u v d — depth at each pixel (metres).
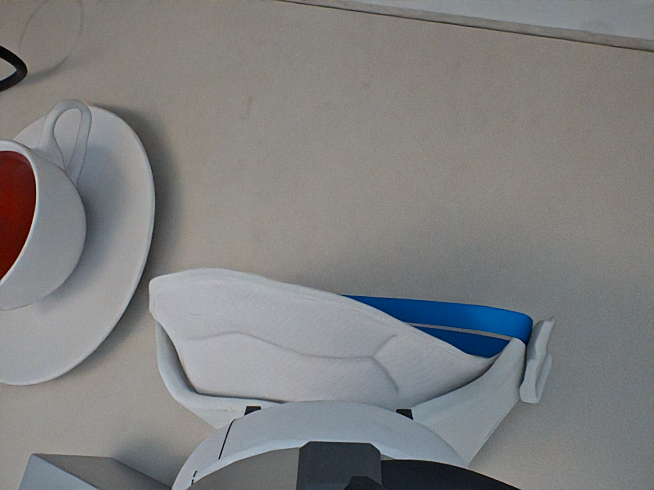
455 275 0.327
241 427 0.177
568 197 0.312
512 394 0.258
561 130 0.321
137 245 0.405
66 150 0.462
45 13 0.532
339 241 0.361
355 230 0.358
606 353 0.288
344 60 0.389
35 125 0.474
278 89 0.406
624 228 0.297
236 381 0.256
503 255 0.319
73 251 0.409
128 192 0.424
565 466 0.285
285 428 0.170
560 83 0.326
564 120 0.321
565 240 0.307
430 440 0.176
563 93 0.325
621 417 0.280
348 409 0.179
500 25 0.344
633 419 0.277
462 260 0.327
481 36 0.352
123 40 0.481
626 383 0.282
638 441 0.275
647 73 0.309
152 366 0.398
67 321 0.423
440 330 0.303
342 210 0.365
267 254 0.380
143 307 0.412
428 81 0.360
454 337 0.296
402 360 0.231
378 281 0.345
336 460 0.110
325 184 0.374
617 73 0.315
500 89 0.340
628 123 0.307
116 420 0.401
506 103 0.337
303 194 0.379
